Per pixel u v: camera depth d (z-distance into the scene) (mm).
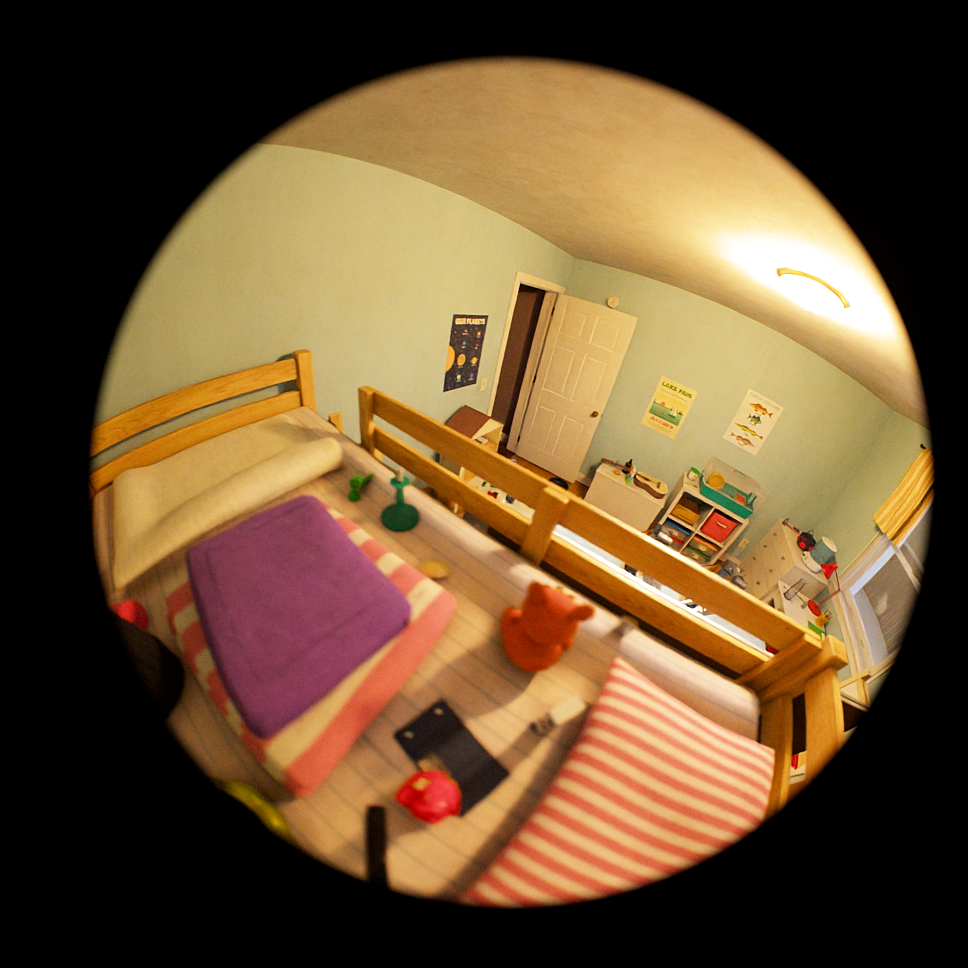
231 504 538
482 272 1743
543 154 638
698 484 2754
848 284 512
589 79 254
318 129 449
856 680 813
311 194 713
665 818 238
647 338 2630
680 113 271
